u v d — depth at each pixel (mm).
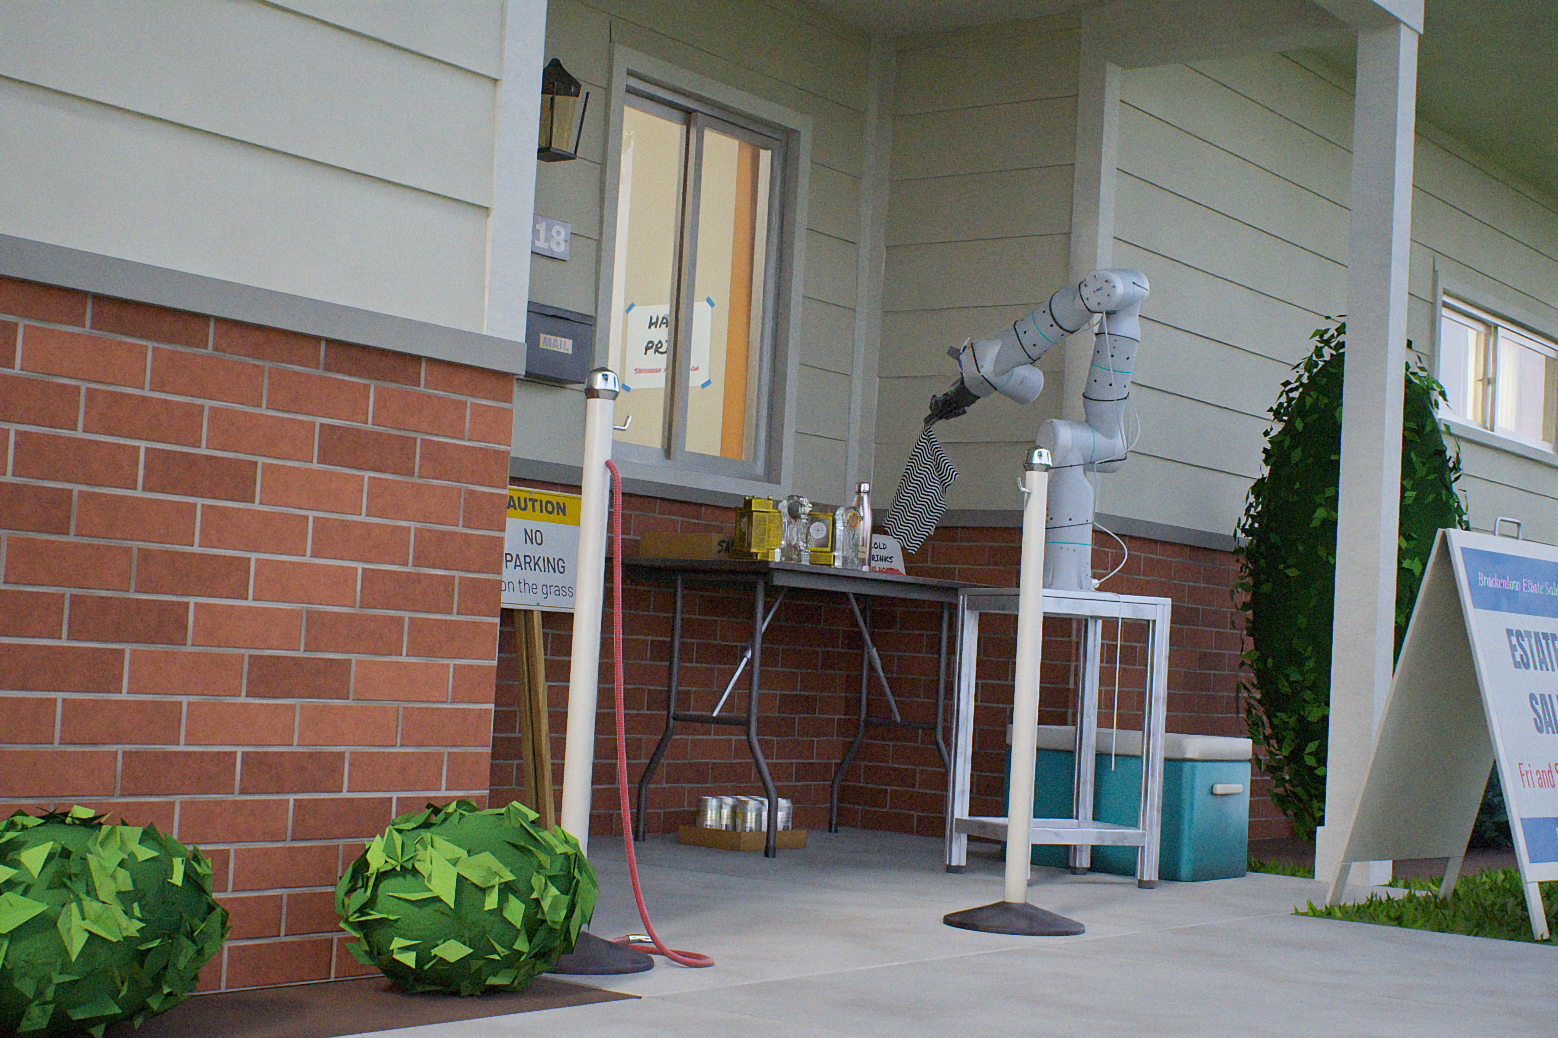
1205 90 7176
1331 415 6749
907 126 7059
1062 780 5971
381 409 3378
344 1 3323
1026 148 6787
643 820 6036
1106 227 6649
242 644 3174
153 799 3055
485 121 3565
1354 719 6012
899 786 6856
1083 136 6666
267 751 3211
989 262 6836
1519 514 9504
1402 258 6117
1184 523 7070
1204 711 7176
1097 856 5892
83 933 2629
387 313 3394
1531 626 5203
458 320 3513
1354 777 5999
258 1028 2893
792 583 5800
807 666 6846
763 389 6747
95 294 2971
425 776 3456
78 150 2966
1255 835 7480
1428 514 6669
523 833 3275
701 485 6404
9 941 2587
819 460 6908
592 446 3683
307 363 3263
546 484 5925
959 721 5637
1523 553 5280
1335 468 6700
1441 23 7383
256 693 3194
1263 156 7501
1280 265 7622
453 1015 3081
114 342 2998
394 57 3414
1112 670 6697
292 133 3247
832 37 6948
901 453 6971
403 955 3141
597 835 6097
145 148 3053
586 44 6050
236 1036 2827
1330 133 7927
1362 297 6097
